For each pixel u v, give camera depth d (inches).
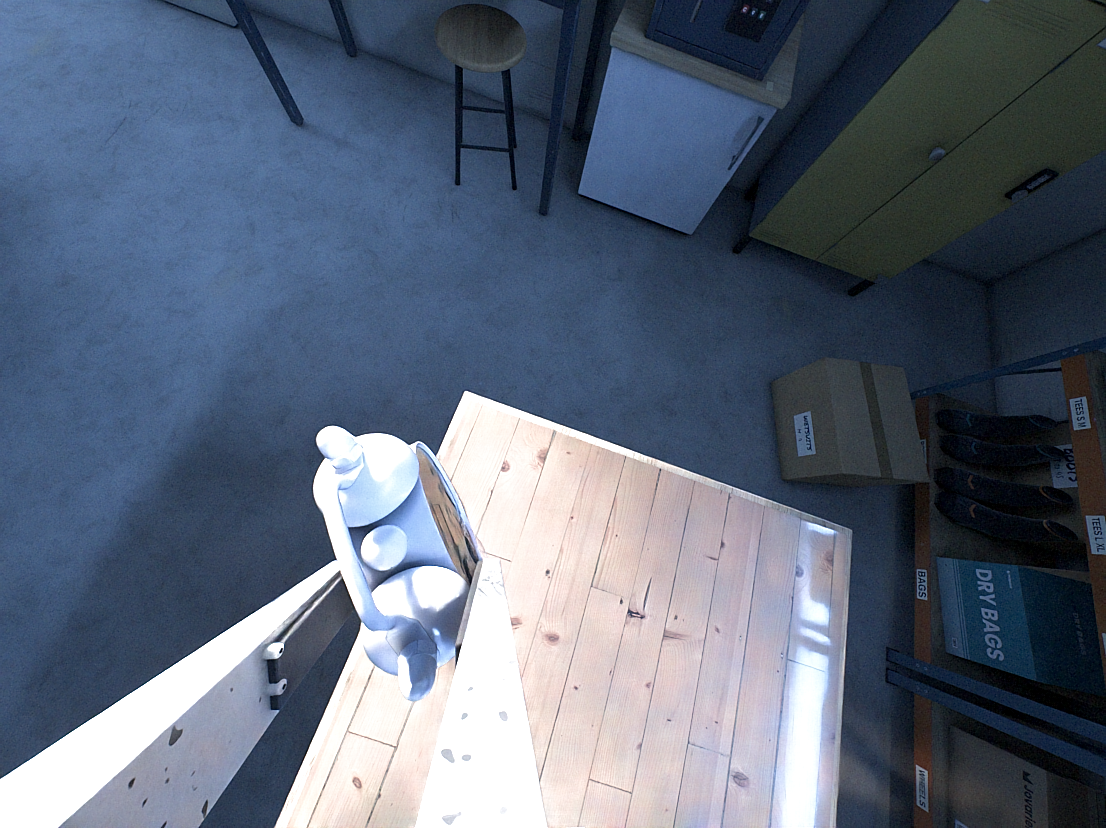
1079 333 55.41
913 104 39.55
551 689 15.77
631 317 58.74
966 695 48.15
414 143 63.66
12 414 44.37
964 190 45.10
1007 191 43.81
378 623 2.57
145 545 42.14
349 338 52.15
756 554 18.49
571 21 37.56
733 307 61.69
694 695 16.35
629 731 15.67
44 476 42.91
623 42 40.95
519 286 57.92
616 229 63.51
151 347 48.56
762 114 43.47
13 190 52.54
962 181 44.34
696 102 44.51
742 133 45.93
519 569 16.99
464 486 17.76
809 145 50.48
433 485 4.76
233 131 59.92
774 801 15.57
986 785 37.63
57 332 47.69
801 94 53.88
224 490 44.73
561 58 40.78
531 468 18.39
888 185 47.24
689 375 56.96
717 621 17.36
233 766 2.32
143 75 60.99
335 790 13.99
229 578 42.19
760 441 55.16
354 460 3.36
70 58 60.23
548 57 59.92
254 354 49.90
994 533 47.59
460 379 52.36
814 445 48.51
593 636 16.55
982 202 45.63
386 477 3.40
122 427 45.39
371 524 3.65
